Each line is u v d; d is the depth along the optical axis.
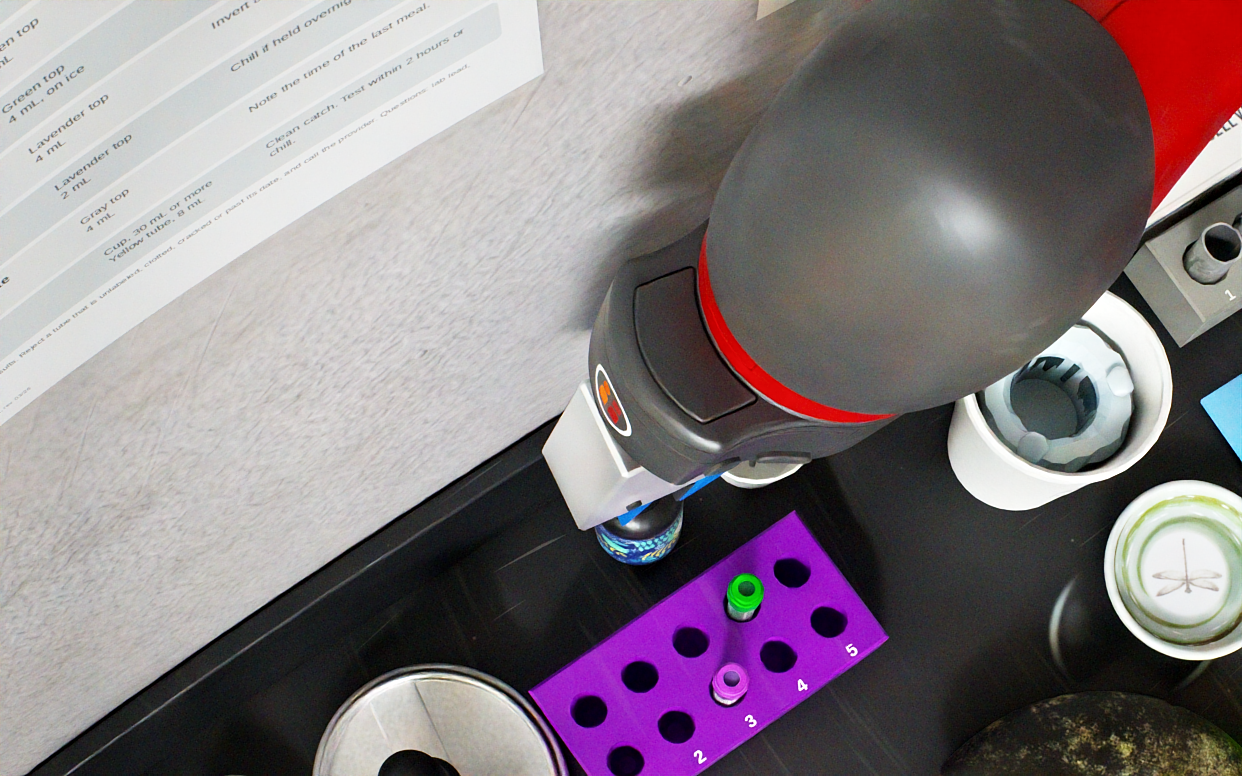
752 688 0.763
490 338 0.589
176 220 0.361
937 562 0.835
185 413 0.462
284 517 0.606
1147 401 0.759
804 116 0.363
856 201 0.353
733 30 0.487
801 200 0.364
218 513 0.553
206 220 0.372
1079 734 0.777
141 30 0.286
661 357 0.440
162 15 0.287
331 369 0.514
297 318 0.462
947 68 0.348
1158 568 0.845
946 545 0.838
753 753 0.794
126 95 0.301
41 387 0.378
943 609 0.830
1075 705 0.789
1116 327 0.765
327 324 0.481
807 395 0.421
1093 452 0.751
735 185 0.396
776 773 0.793
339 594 0.700
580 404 0.513
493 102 0.427
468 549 0.783
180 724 0.704
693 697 0.757
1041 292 0.363
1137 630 0.819
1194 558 0.850
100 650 0.583
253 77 0.333
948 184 0.345
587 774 0.740
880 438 0.847
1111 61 0.367
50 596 0.501
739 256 0.395
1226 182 0.887
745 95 0.540
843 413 0.443
